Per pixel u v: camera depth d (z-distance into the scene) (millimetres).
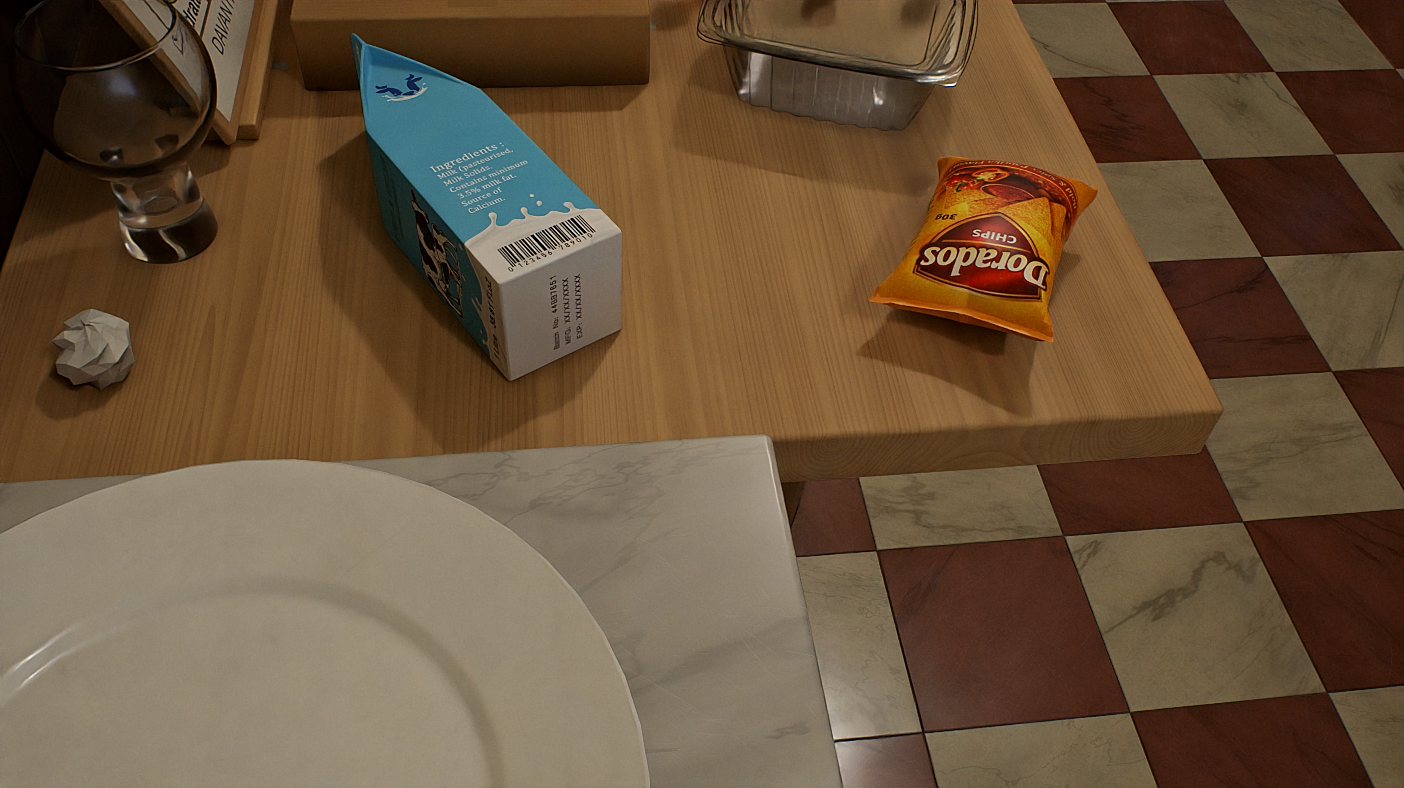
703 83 928
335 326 744
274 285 764
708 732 435
